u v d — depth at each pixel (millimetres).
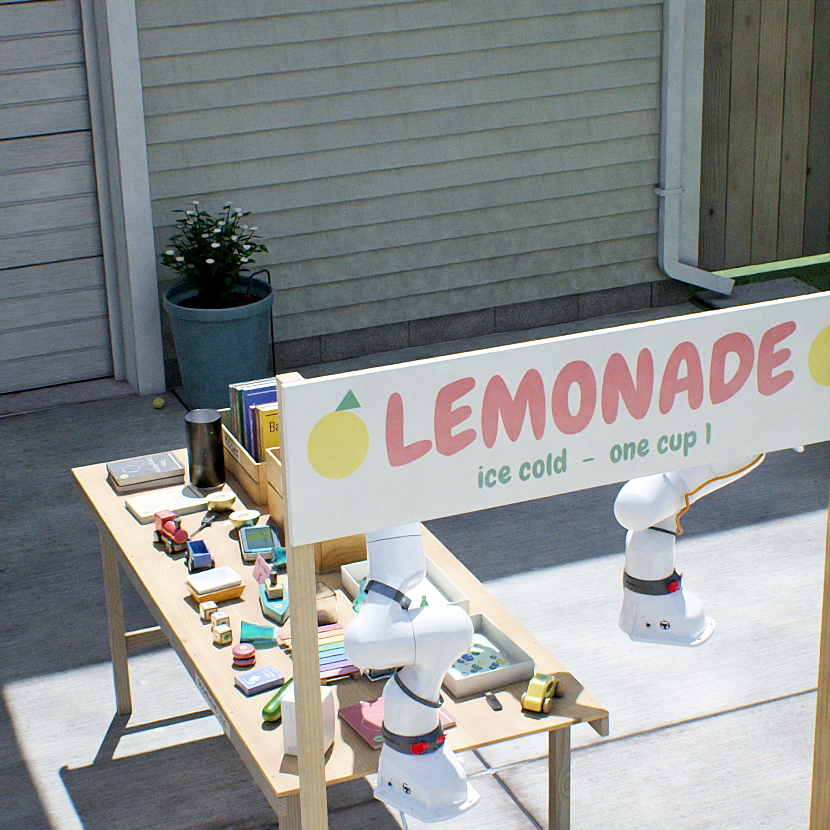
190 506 5169
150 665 5911
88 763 5408
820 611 6115
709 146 8946
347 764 4010
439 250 8325
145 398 7969
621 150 8496
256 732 4135
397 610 3774
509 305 8565
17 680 5848
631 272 8731
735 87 8891
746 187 9100
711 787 5214
